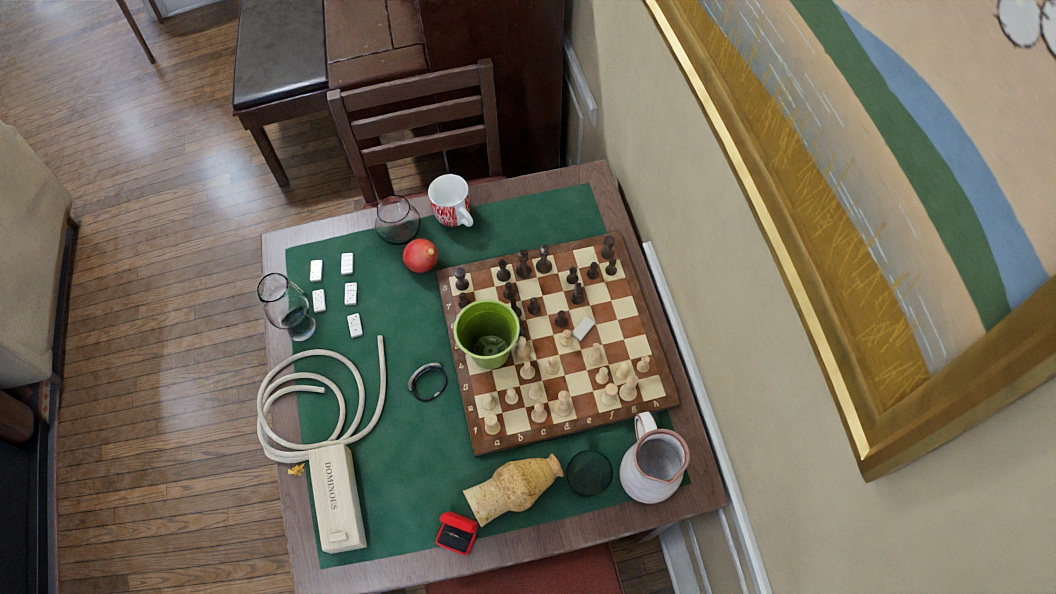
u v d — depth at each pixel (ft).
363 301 4.525
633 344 4.309
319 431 4.094
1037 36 1.142
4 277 5.705
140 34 8.756
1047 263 1.279
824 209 2.317
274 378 4.264
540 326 4.374
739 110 2.801
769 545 3.525
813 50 2.110
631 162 4.740
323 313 4.484
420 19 4.952
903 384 2.011
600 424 4.065
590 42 5.034
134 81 9.117
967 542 1.740
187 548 5.952
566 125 6.689
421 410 4.164
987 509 1.634
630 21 3.989
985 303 1.540
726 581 4.457
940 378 1.741
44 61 9.575
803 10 2.093
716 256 3.547
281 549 5.998
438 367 4.290
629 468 3.644
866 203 2.038
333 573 3.679
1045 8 1.098
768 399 3.229
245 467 6.381
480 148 6.417
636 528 3.813
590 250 4.640
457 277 4.357
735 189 3.109
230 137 8.449
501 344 4.296
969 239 1.562
